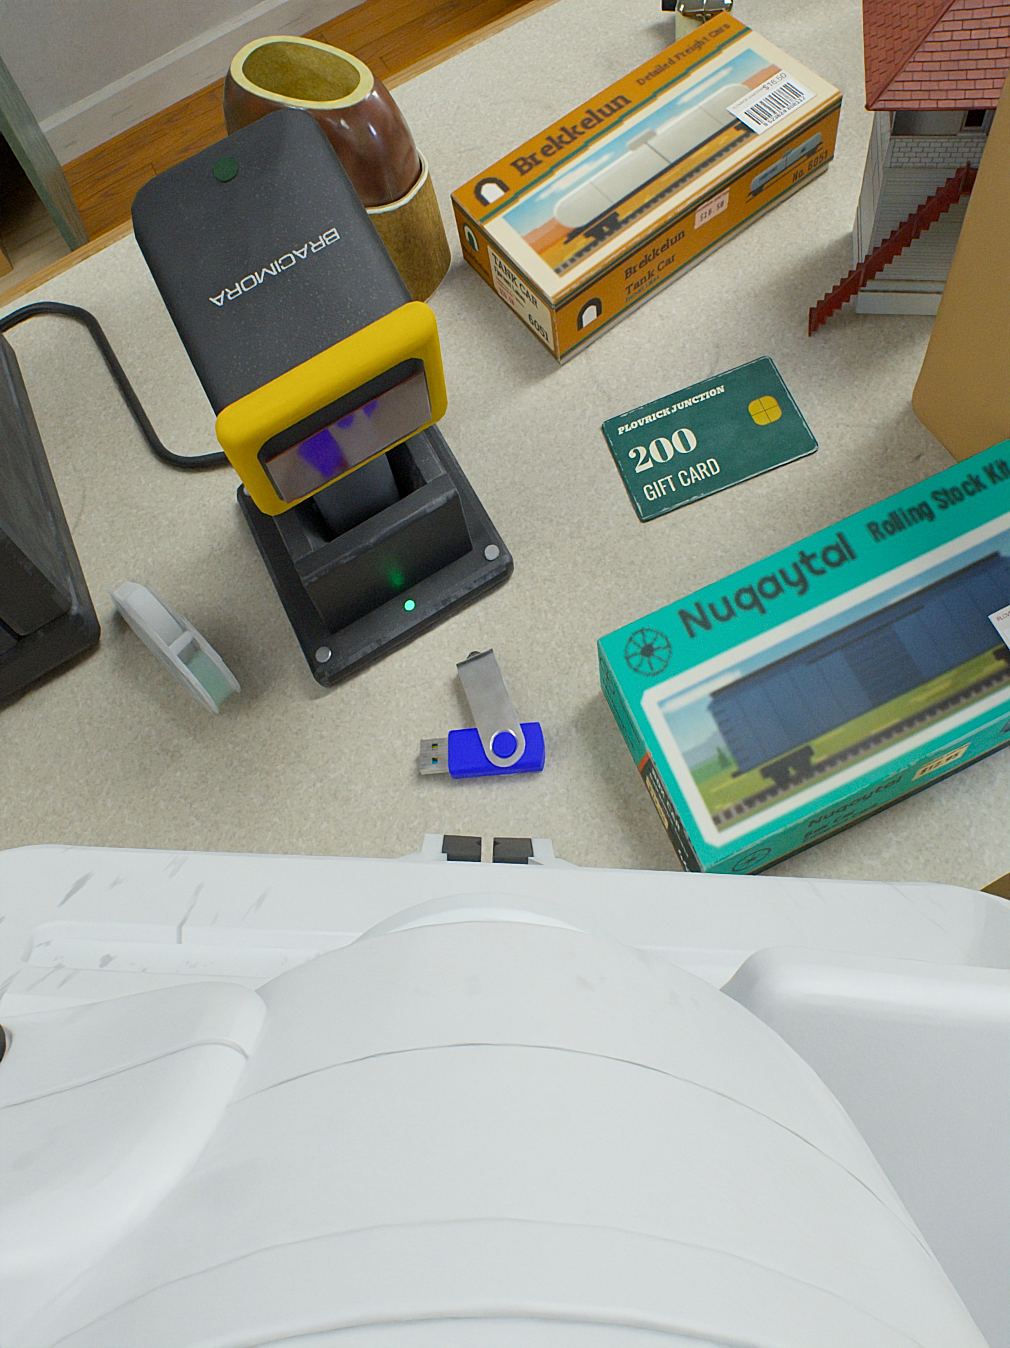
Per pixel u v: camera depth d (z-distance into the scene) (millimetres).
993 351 368
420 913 130
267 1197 56
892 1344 50
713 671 355
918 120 376
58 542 444
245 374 274
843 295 439
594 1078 65
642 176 463
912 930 167
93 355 530
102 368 524
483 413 472
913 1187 123
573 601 422
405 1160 56
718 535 424
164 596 457
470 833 387
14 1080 78
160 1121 64
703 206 459
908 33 361
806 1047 121
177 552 466
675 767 343
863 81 524
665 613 368
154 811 413
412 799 397
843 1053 121
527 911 128
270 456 279
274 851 397
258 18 2106
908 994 121
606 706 400
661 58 495
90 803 419
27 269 1812
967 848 356
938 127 377
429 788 398
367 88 432
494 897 131
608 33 572
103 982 135
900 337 451
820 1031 121
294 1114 64
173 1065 71
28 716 442
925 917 172
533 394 471
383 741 410
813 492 425
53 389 524
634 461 445
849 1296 52
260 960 150
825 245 481
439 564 422
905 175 397
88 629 436
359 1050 69
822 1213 60
